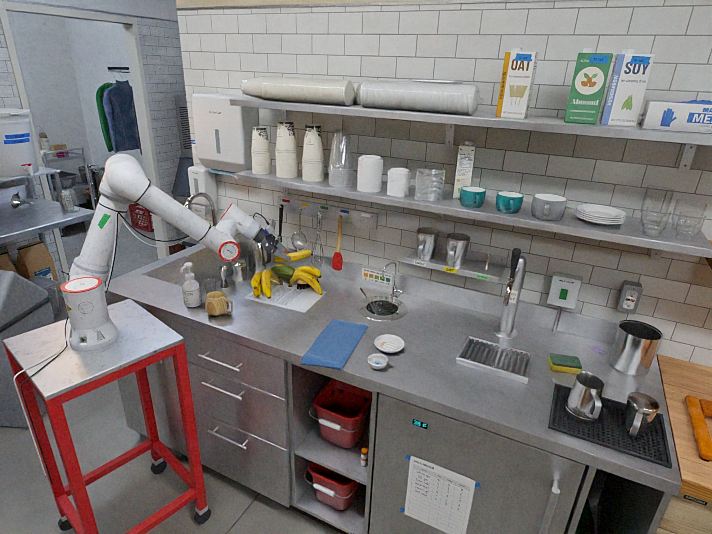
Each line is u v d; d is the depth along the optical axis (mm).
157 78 4001
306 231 2184
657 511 1204
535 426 1293
